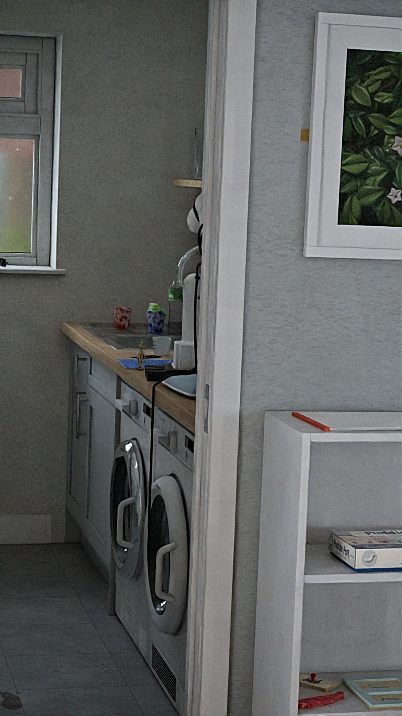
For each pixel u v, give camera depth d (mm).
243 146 3541
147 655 4953
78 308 6476
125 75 6405
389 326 3687
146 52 6413
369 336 3679
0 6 6263
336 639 3711
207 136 3604
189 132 6491
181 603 4404
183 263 5793
